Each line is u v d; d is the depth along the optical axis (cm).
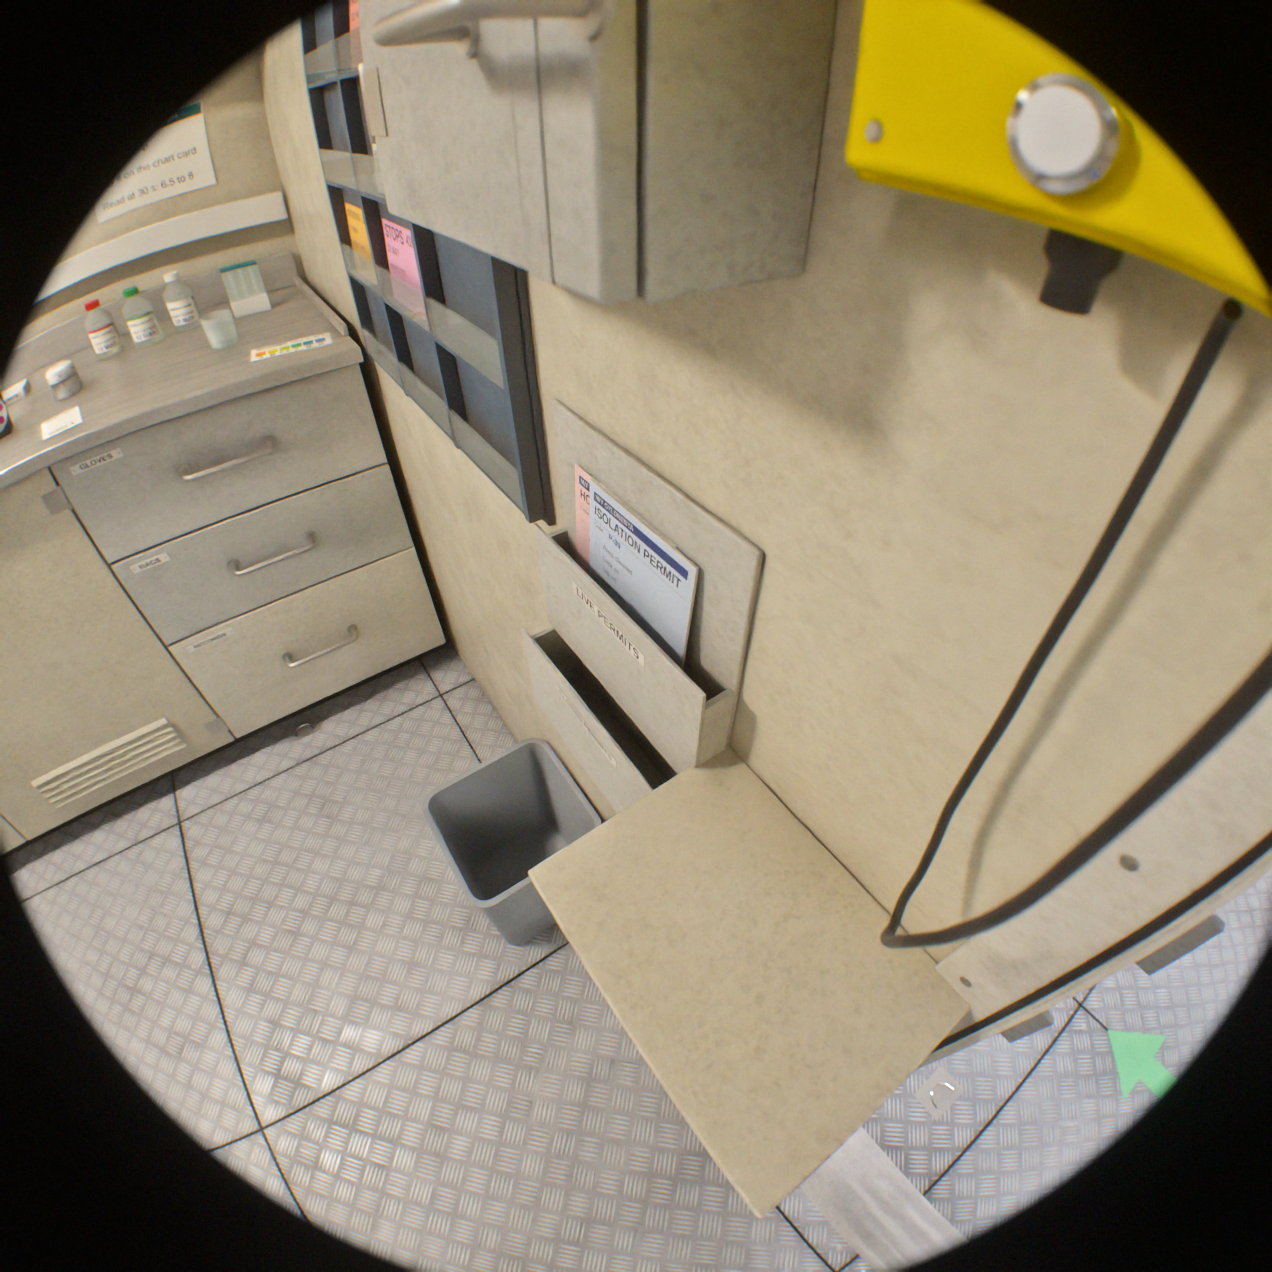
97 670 109.6
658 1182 89.1
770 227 24.4
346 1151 89.3
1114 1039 101.4
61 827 127.5
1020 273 19.5
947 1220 81.9
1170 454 18.0
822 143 23.2
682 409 39.1
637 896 43.9
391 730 153.7
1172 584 19.5
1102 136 10.9
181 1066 95.1
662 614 49.9
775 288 28.8
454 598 140.2
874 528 30.2
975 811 32.1
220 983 107.8
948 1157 90.0
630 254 21.8
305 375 103.2
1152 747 22.3
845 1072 35.6
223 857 127.0
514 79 20.4
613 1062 102.7
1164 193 10.9
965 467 24.7
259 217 123.9
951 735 31.5
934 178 15.3
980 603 26.8
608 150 18.9
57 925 110.2
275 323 118.1
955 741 31.4
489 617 116.3
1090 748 24.8
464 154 26.0
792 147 22.6
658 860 45.9
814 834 47.7
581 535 58.0
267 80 102.5
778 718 45.1
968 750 30.9
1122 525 18.7
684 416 39.3
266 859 127.5
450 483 98.3
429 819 104.8
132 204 106.8
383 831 133.8
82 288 110.0
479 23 20.5
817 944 41.5
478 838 124.2
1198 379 14.8
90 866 122.1
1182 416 15.7
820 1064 36.0
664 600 48.9
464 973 113.0
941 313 22.6
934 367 23.9
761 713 46.8
